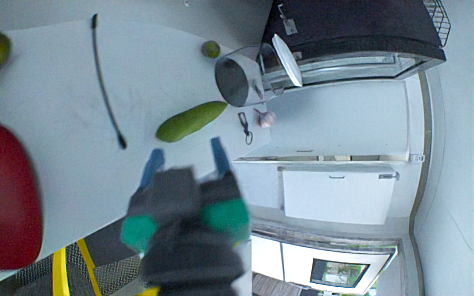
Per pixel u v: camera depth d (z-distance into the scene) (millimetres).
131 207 82
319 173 1017
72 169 106
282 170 1258
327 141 1083
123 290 682
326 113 1027
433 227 386
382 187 774
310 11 329
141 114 177
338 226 1073
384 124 798
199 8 210
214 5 227
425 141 574
